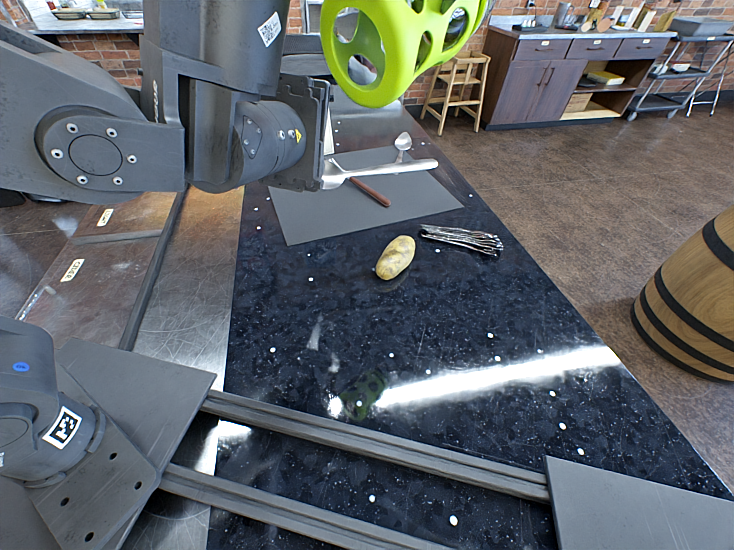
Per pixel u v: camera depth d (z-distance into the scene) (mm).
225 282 483
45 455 239
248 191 639
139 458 272
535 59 2998
